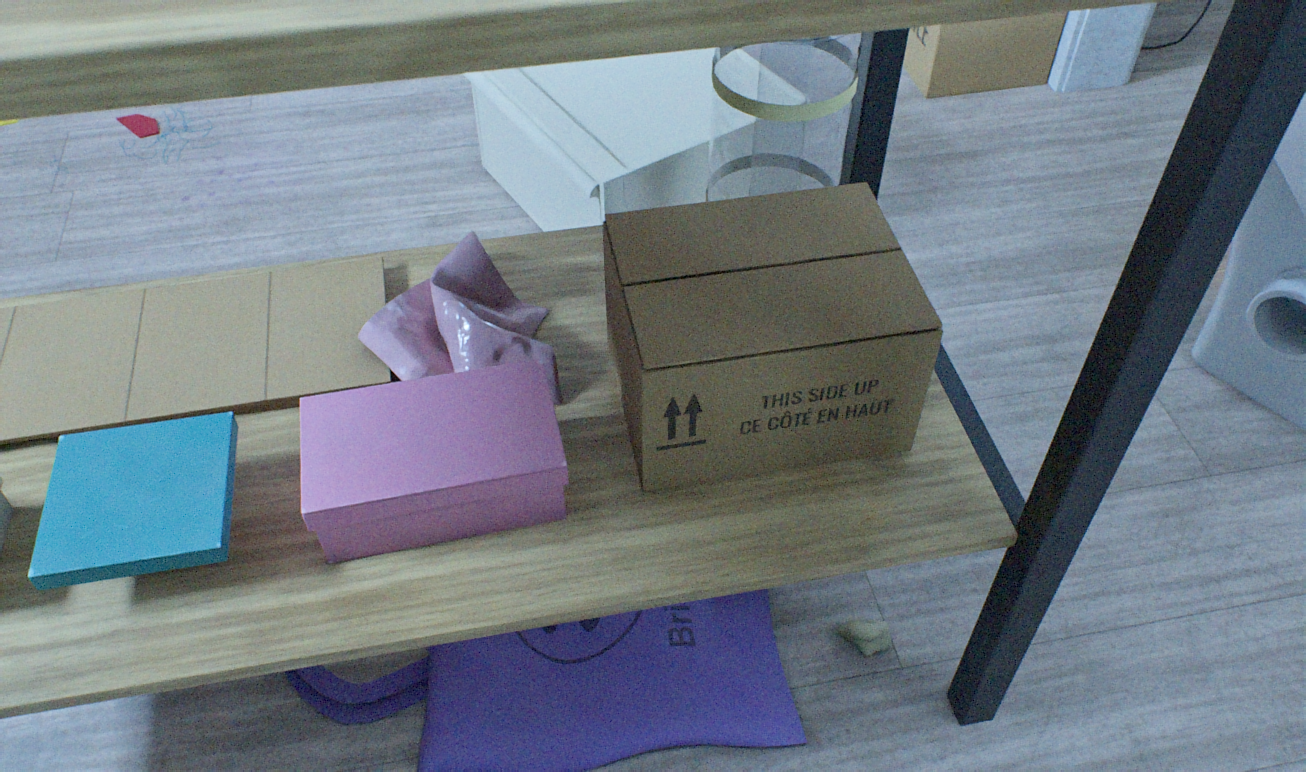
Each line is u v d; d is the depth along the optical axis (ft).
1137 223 5.826
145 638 2.970
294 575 3.108
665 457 3.206
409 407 3.181
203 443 3.172
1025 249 5.680
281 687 3.996
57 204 5.928
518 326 3.722
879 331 3.003
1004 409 4.924
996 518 3.245
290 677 4.009
